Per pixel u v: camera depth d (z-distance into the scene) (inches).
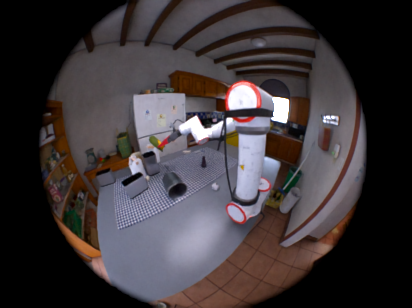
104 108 38.58
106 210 14.53
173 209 20.31
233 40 39.32
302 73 48.99
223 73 98.29
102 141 43.31
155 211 18.98
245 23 21.71
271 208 49.02
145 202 20.92
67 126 18.80
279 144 101.71
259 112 7.86
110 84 35.45
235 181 29.88
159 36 34.68
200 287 11.42
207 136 23.14
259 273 13.52
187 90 64.25
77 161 29.03
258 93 7.32
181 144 57.43
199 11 16.14
